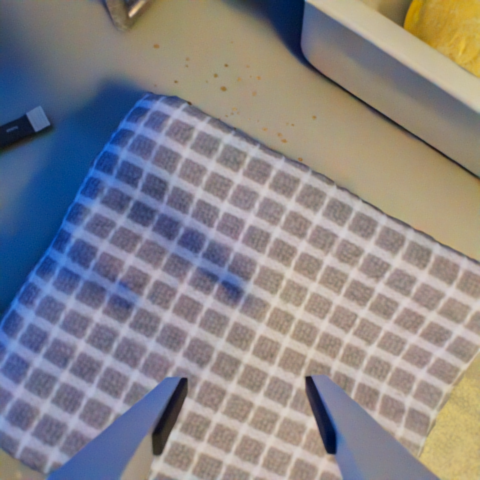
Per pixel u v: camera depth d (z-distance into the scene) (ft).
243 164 0.475
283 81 0.761
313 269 0.483
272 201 0.479
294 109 0.754
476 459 0.680
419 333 0.489
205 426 0.455
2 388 0.447
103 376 0.451
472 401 0.694
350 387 0.489
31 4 0.754
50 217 0.697
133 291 0.465
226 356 0.464
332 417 0.260
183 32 0.764
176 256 0.482
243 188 0.480
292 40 0.775
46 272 0.474
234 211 0.485
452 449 0.680
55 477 0.195
